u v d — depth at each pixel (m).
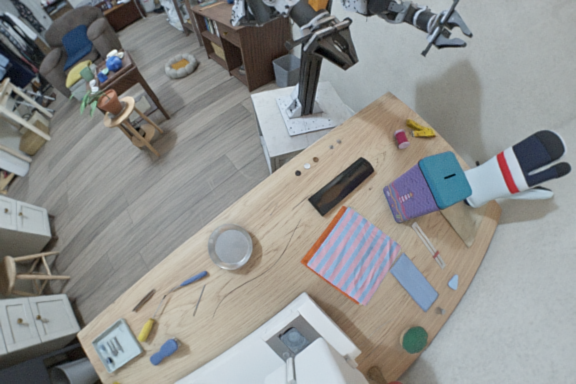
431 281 0.374
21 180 1.229
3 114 1.030
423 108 0.888
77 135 1.419
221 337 0.334
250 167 1.290
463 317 0.316
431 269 0.384
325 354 0.160
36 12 1.486
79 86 1.333
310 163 0.471
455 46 0.281
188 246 0.398
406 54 0.752
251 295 0.368
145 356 0.300
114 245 1.077
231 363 0.254
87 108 1.554
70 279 0.951
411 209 0.357
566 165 0.163
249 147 1.343
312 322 0.284
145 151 1.333
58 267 0.969
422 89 0.818
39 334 0.479
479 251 0.394
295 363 0.177
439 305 0.352
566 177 0.247
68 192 1.199
